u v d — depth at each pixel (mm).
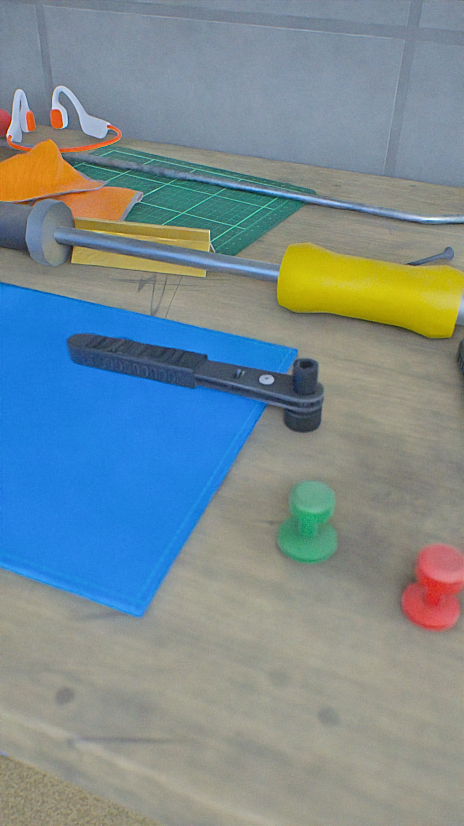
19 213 485
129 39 712
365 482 330
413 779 221
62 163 625
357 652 257
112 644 257
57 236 486
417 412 375
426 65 627
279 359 405
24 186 587
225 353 409
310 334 436
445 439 357
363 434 359
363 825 210
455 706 241
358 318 437
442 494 325
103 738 229
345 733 233
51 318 436
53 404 366
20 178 584
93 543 290
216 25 673
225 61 689
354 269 423
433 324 412
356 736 232
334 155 703
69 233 483
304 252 429
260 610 271
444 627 265
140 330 427
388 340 433
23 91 790
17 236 486
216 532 302
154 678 247
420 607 268
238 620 267
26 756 251
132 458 333
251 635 262
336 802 215
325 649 258
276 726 234
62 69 758
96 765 231
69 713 236
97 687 243
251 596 276
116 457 334
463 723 236
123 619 266
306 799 216
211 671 250
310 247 432
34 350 406
